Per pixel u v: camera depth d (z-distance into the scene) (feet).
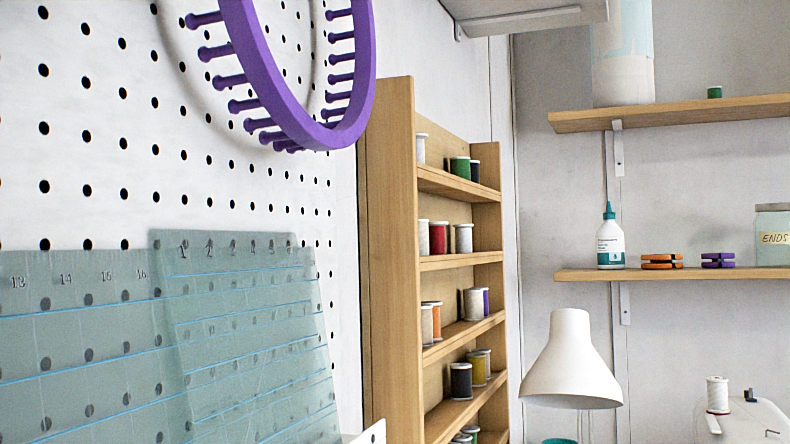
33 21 1.007
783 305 5.056
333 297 1.970
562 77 5.580
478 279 3.839
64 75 1.058
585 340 3.136
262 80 1.277
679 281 5.272
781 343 5.052
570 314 3.172
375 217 2.328
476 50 4.349
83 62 1.096
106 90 1.143
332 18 1.873
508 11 3.670
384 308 2.309
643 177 5.372
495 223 3.820
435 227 2.866
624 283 5.370
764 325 5.089
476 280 3.842
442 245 2.870
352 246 2.302
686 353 5.243
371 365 2.322
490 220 3.829
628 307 5.356
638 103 4.874
